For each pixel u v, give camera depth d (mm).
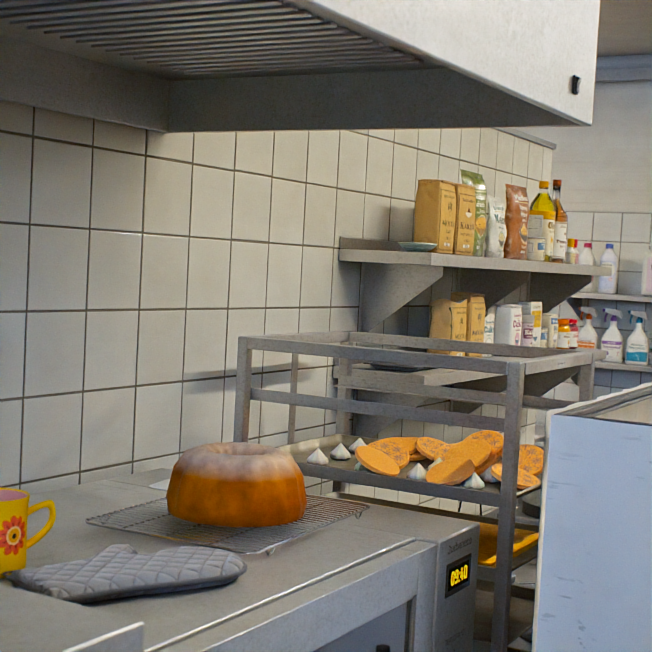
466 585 1851
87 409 2090
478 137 3581
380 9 1160
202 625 1284
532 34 1540
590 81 1774
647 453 1740
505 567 2049
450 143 3399
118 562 1426
